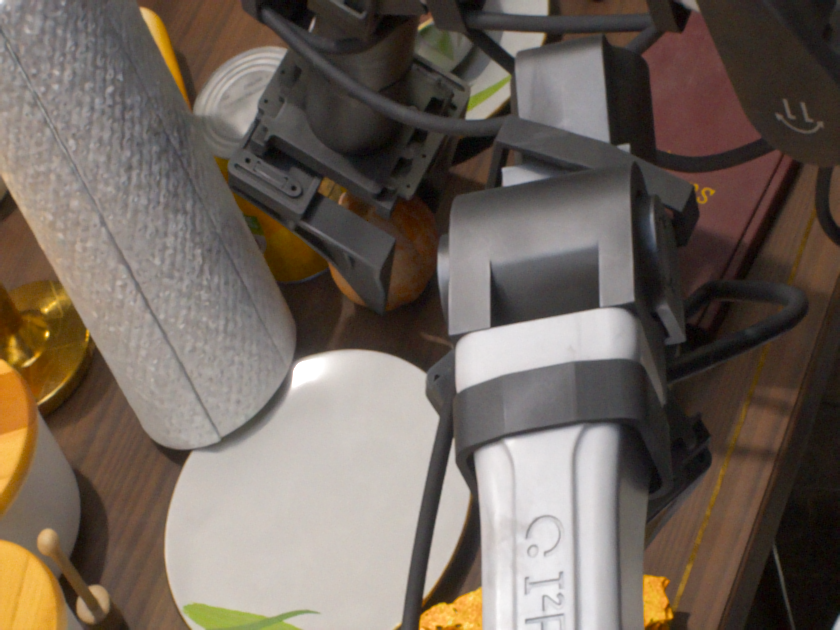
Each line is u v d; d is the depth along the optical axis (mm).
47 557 1317
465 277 790
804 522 2124
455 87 1320
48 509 1310
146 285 1274
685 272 1313
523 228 792
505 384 763
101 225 1246
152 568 1334
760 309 1300
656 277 791
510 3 1465
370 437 1325
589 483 744
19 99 1195
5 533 1284
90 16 1194
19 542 1294
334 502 1309
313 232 1277
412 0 1124
